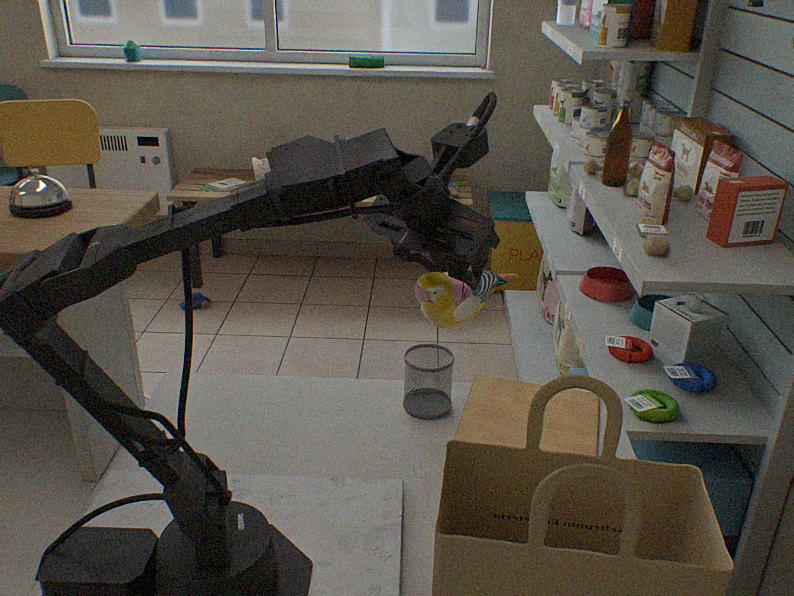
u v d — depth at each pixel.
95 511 0.817
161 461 0.731
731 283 1.373
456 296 0.813
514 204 3.372
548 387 0.763
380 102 3.416
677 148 1.948
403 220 0.721
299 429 1.178
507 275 0.880
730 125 1.839
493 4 3.213
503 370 2.793
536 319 2.913
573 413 1.222
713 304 1.905
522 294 3.115
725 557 0.674
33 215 1.076
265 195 0.646
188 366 0.721
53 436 1.153
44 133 3.128
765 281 1.381
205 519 0.751
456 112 3.421
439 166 0.743
